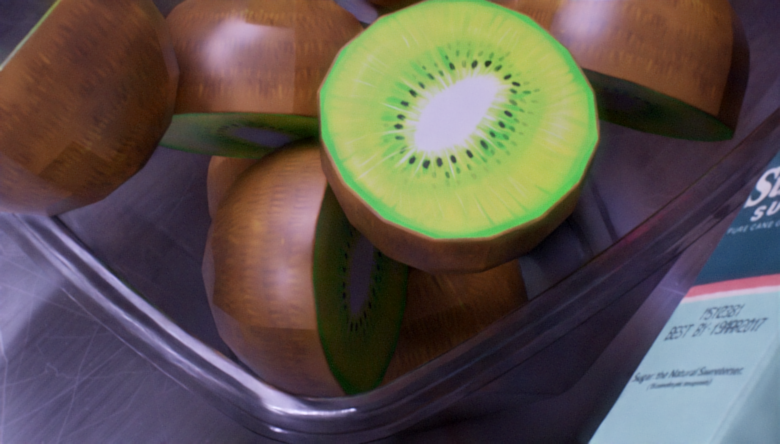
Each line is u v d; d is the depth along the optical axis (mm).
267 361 433
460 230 400
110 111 401
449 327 473
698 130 466
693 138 477
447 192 404
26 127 396
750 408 361
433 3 424
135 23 406
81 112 398
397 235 404
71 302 528
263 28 432
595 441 386
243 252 426
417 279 472
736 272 394
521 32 422
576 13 442
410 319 471
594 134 411
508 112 413
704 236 518
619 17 439
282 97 428
